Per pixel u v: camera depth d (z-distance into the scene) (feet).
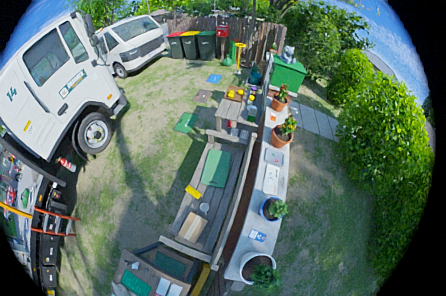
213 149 4.557
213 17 9.091
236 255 2.027
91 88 4.194
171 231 3.142
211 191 3.839
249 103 4.076
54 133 2.718
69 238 2.888
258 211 2.541
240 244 2.170
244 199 4.031
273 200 2.367
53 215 2.206
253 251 2.042
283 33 6.271
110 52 8.353
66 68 2.428
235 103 4.223
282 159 3.227
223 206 3.565
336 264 2.053
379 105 2.144
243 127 5.463
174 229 3.181
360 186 3.835
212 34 9.219
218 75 10.151
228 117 3.874
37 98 1.478
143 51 9.828
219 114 3.953
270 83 4.390
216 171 4.106
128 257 1.740
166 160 6.001
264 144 3.538
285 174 3.003
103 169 5.699
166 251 3.122
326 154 5.712
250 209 2.608
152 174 5.583
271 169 3.068
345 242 2.627
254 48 10.764
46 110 2.044
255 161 4.379
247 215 2.542
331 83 7.414
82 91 3.742
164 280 1.518
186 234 2.856
